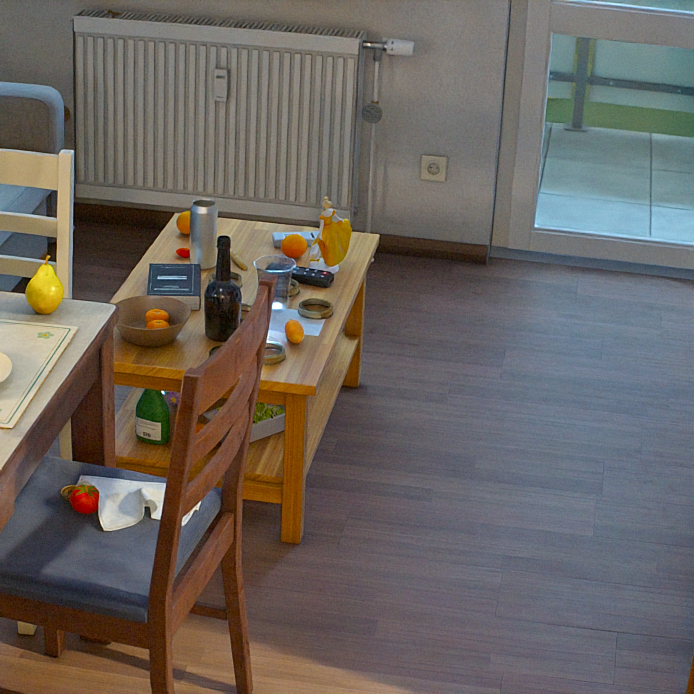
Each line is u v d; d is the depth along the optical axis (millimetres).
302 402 3678
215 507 3109
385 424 4374
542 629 3570
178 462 2649
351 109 5101
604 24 5069
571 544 3884
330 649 3475
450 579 3733
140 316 3850
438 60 5126
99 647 3439
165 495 2682
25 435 2716
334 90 5093
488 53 5089
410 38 5112
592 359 4778
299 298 4035
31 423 2753
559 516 3995
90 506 3012
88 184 5359
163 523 2706
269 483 3810
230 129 5194
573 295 5180
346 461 4191
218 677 3369
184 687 3333
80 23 5127
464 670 3427
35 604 2855
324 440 4283
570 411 4485
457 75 5136
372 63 5166
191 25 5073
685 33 5035
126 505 3058
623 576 3768
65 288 3545
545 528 3944
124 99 5220
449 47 5103
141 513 3023
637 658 3484
